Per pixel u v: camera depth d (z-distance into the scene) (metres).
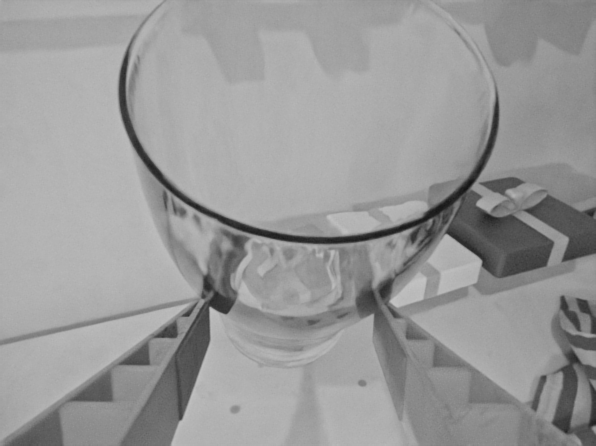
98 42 0.381
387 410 0.390
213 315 0.495
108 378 0.105
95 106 0.404
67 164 0.420
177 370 0.116
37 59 0.371
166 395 0.107
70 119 0.402
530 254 0.432
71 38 0.373
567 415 0.374
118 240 0.474
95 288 0.492
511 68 0.541
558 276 0.553
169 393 0.109
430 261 0.433
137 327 0.479
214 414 0.387
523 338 0.463
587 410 0.372
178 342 0.121
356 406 0.393
